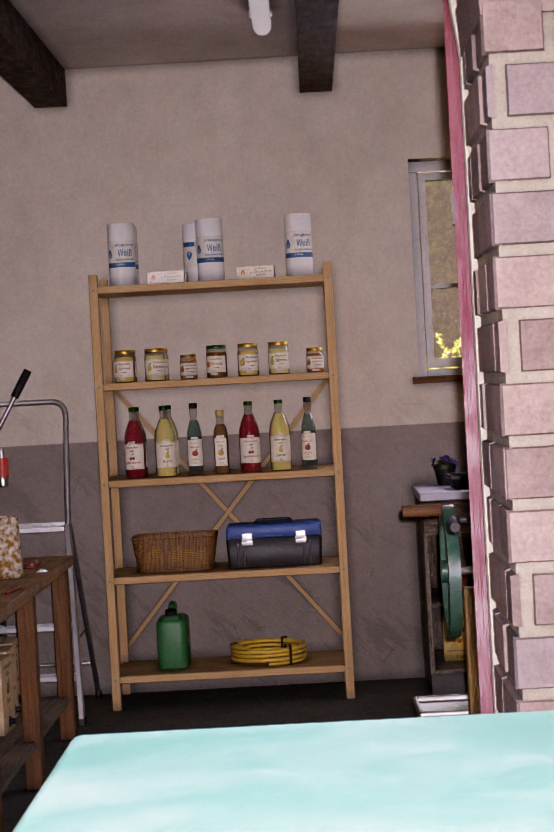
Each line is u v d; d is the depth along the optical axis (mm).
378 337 8556
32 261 8573
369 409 8562
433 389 8556
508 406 2414
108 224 8188
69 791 514
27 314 8578
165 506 8583
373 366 8558
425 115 8533
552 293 2412
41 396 8584
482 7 2404
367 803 480
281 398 8568
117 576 8187
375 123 8537
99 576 8594
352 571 8576
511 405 2413
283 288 8558
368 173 8542
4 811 6322
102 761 552
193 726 7682
